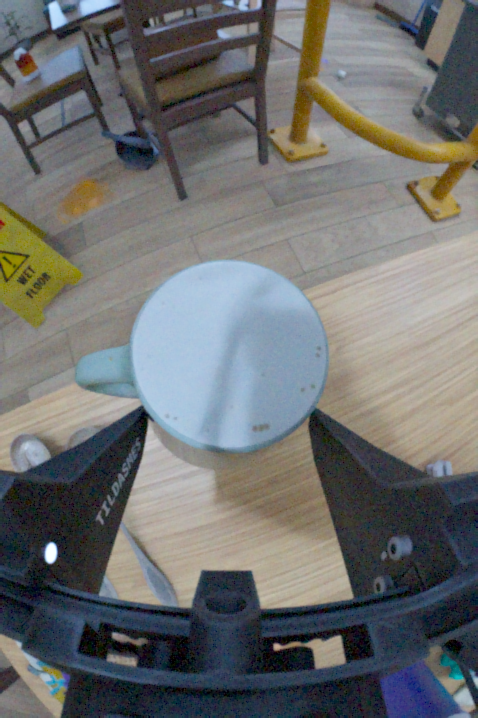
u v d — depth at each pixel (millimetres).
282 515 261
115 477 92
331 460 99
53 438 284
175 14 1699
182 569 254
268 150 1226
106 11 563
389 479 70
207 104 830
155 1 383
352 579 77
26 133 1397
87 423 286
